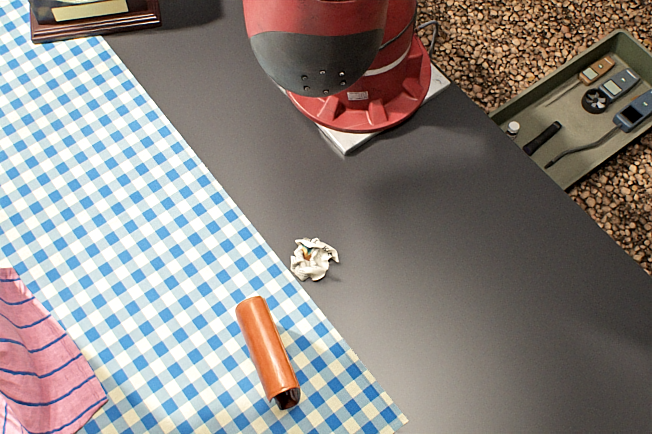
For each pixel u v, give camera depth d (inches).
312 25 23.51
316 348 35.39
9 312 33.51
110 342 35.28
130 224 37.97
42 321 35.46
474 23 89.64
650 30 89.34
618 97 84.08
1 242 37.37
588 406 34.55
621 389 34.94
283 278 36.89
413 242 37.96
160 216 38.20
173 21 43.76
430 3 90.33
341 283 36.90
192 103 41.30
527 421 34.19
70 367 34.66
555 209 38.97
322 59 25.00
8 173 39.07
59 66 42.11
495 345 35.71
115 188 38.84
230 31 43.54
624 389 34.94
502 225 38.50
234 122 40.83
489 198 39.16
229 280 36.78
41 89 41.41
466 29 88.91
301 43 24.43
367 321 36.08
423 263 37.47
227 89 41.76
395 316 36.23
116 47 42.84
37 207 38.26
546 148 81.55
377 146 40.38
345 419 33.99
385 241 37.95
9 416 33.29
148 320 35.79
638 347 35.84
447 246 37.91
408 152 40.26
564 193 39.40
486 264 37.53
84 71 42.01
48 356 34.68
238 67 42.44
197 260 37.20
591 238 38.30
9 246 37.28
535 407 34.48
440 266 37.42
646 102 82.79
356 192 39.13
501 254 37.79
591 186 79.91
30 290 36.31
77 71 41.99
